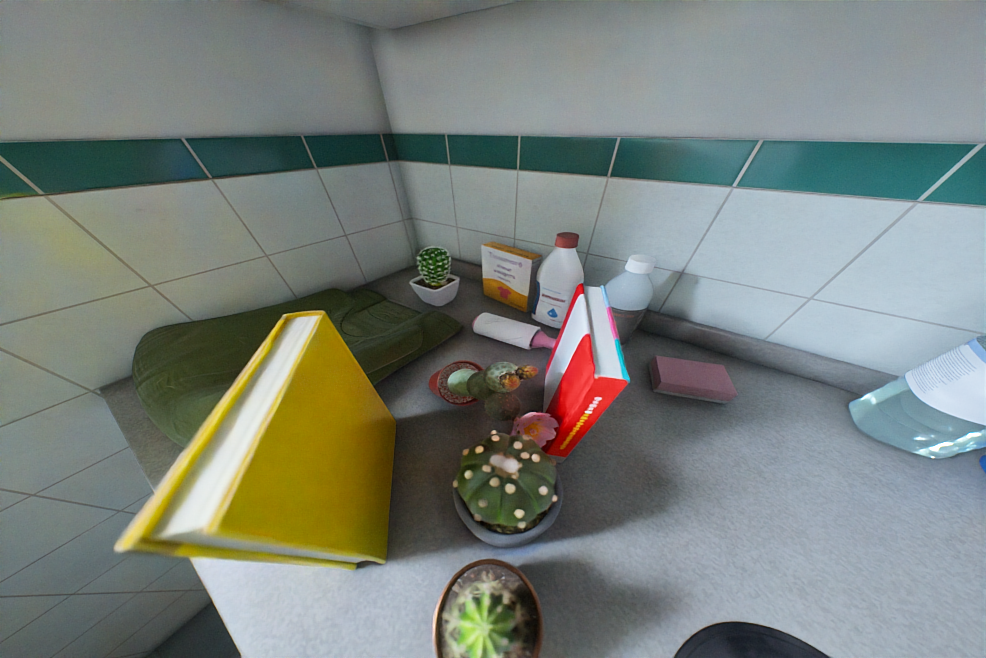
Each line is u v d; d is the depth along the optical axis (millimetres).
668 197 390
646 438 349
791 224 341
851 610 225
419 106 511
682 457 329
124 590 583
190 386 343
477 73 426
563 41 351
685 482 306
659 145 359
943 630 216
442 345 497
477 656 142
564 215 488
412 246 750
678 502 290
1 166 288
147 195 368
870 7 235
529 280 520
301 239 534
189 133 377
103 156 330
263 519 122
